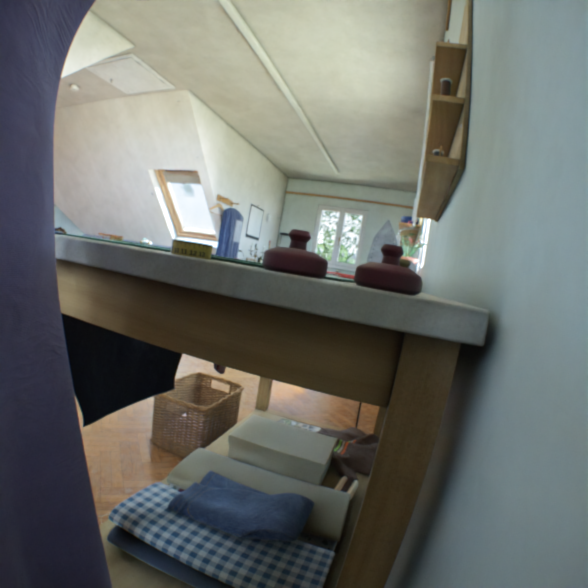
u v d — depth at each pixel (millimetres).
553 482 120
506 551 137
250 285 321
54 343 267
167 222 4840
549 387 151
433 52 2058
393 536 305
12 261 194
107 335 734
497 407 223
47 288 250
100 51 2167
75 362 634
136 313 410
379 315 288
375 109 3136
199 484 822
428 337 299
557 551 97
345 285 297
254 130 4255
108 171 4472
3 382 199
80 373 651
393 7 1712
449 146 813
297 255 319
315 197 6286
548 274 179
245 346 367
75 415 302
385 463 309
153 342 402
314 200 6292
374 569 310
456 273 550
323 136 4105
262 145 4809
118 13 2002
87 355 671
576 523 93
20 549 225
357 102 3067
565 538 95
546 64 193
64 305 451
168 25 2165
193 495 765
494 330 274
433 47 2004
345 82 2740
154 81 3089
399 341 321
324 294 301
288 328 353
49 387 257
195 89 3248
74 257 391
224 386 2470
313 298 304
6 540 192
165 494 763
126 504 682
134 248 363
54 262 271
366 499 314
